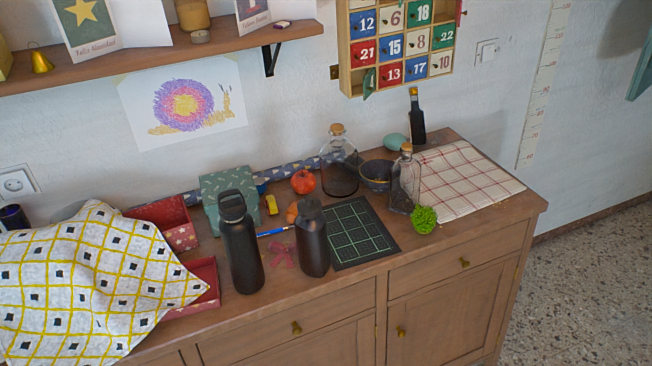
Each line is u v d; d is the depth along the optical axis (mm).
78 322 998
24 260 964
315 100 1357
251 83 1249
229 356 1101
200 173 1334
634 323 1924
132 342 949
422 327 1402
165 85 1159
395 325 1322
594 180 2207
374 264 1113
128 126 1179
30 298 979
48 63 890
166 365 1030
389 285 1207
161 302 1040
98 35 927
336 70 1326
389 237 1180
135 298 1026
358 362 1351
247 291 1045
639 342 1854
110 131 1167
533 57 1616
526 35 1549
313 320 1157
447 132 1581
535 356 1828
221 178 1240
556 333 1905
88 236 1035
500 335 1632
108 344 968
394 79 1344
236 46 976
